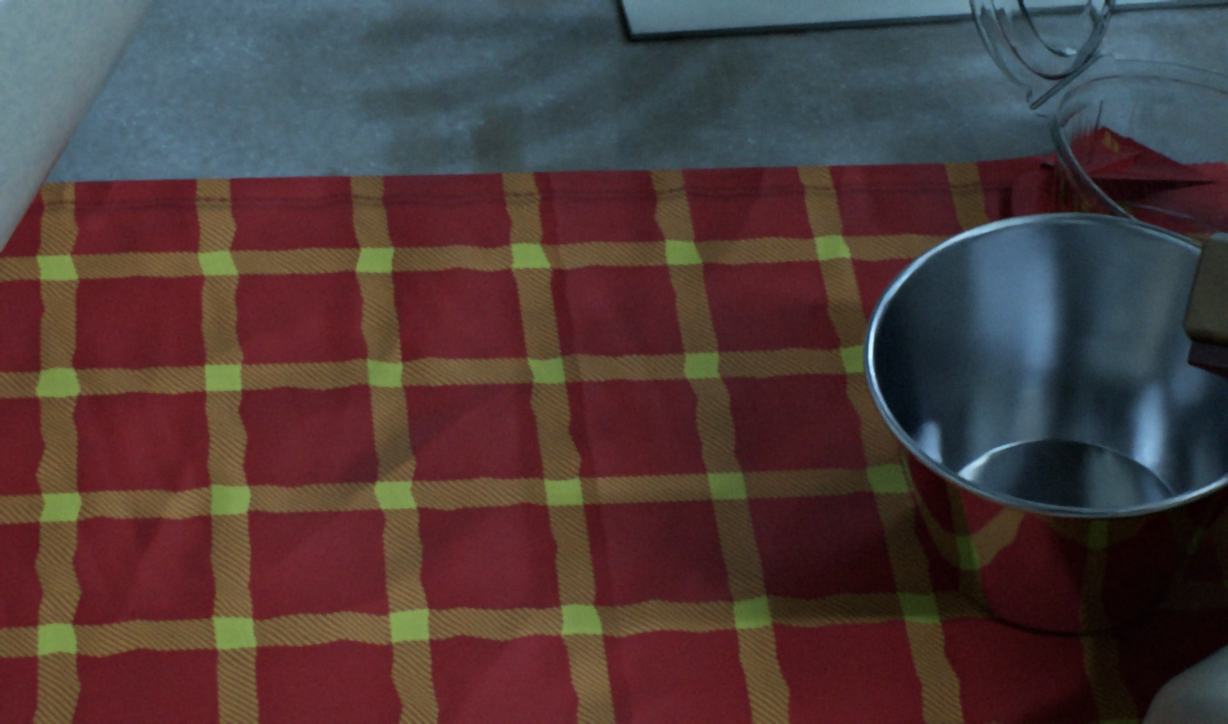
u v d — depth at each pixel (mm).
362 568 645
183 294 697
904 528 664
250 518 652
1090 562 615
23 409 669
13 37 625
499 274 709
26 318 689
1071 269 660
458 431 674
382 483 662
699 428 680
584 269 713
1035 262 659
